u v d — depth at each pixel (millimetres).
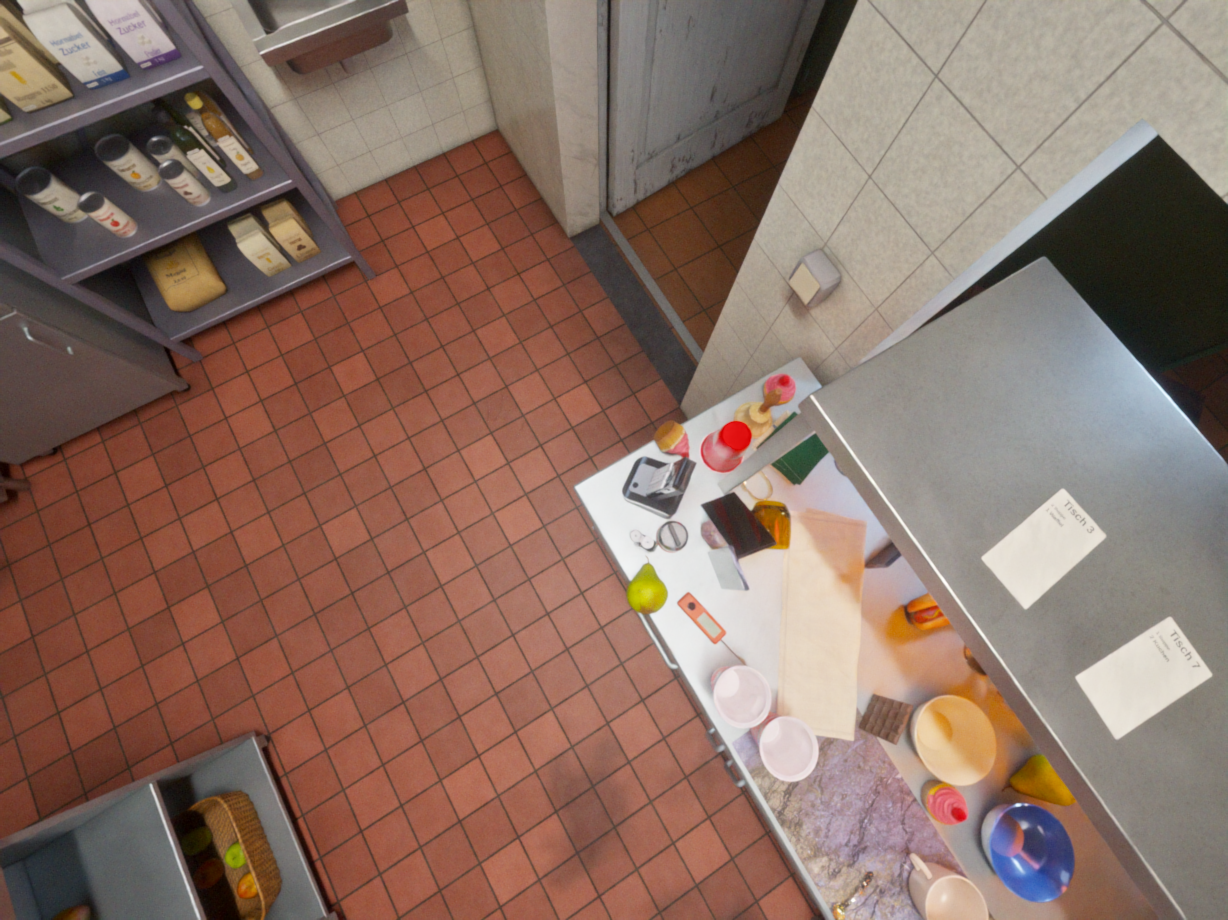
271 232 1832
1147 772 440
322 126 1949
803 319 1043
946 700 887
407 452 1990
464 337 2113
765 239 1019
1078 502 495
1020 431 510
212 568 1863
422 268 2181
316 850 1668
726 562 848
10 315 1378
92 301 1618
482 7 1742
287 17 1526
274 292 1961
